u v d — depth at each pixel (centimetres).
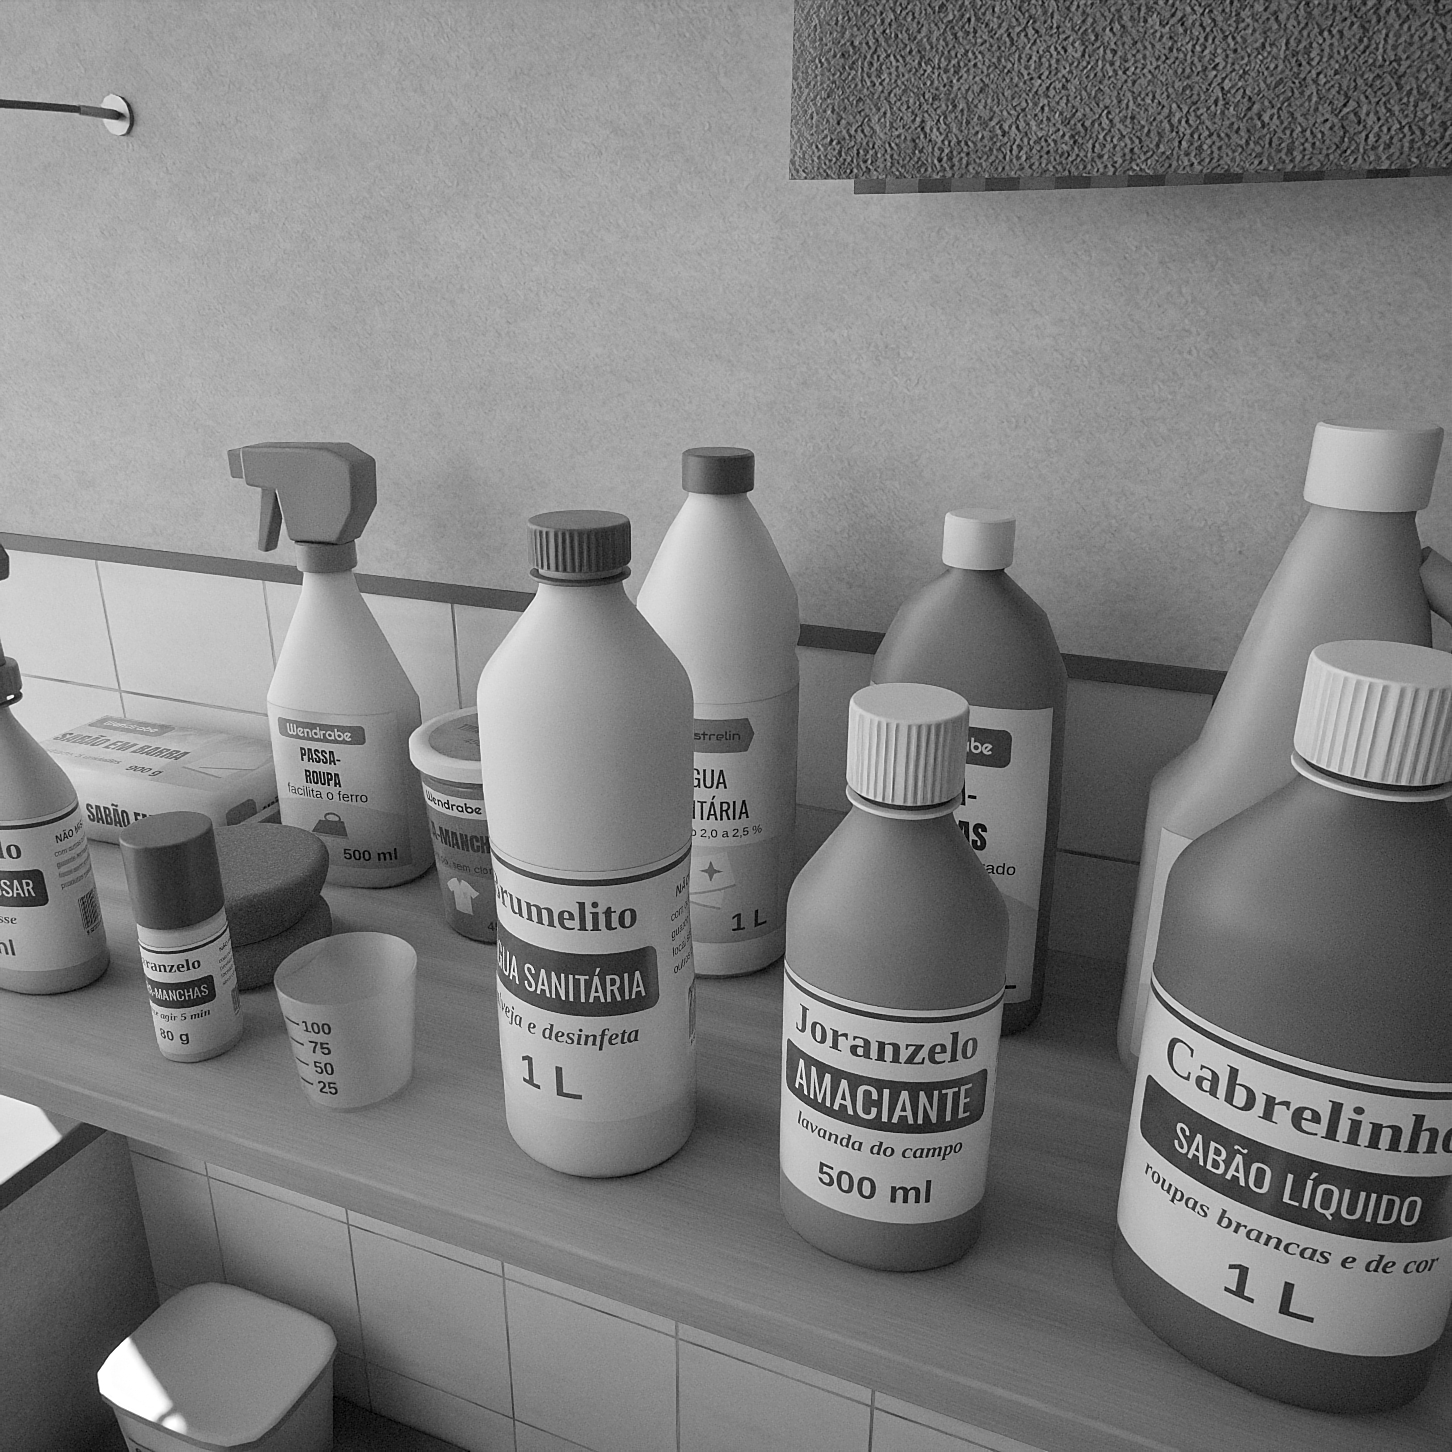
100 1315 108.7
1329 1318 38.8
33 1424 103.6
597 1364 94.3
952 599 54.1
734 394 64.4
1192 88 43.1
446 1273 97.7
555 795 44.0
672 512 68.0
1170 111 43.5
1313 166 42.5
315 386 74.4
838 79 47.2
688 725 45.6
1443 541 54.2
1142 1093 41.7
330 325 72.6
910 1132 43.2
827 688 67.9
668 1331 90.1
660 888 46.4
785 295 61.6
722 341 63.7
